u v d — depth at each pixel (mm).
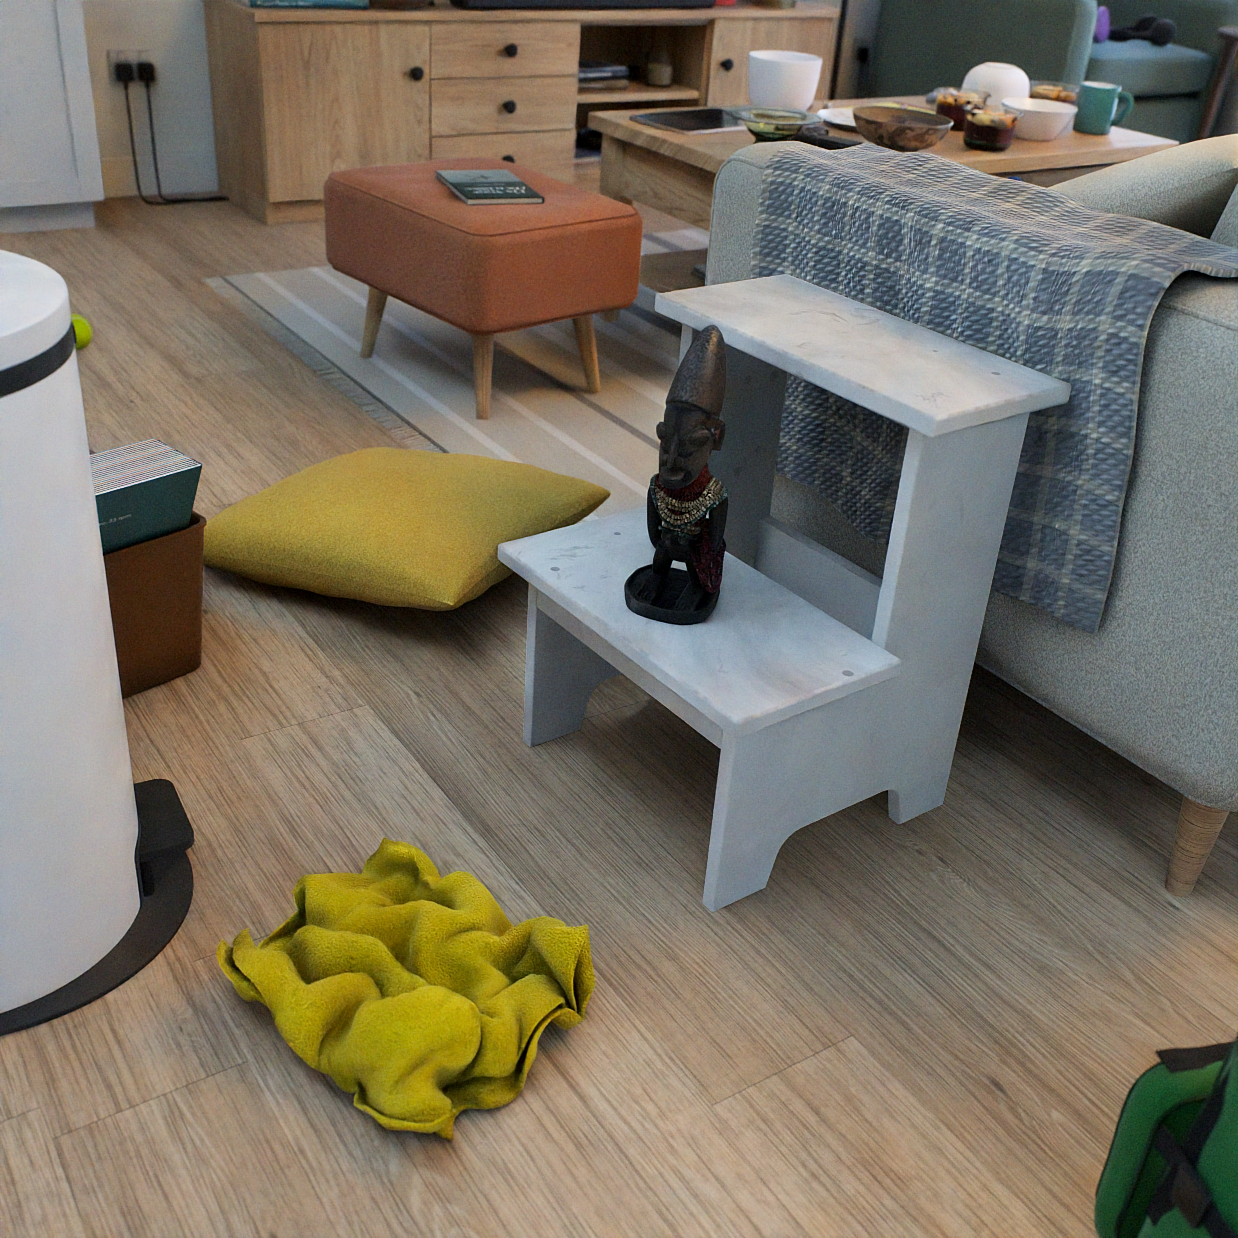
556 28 3677
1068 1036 1259
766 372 1562
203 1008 1221
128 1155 1085
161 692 1648
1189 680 1299
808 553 1605
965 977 1317
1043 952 1354
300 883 1290
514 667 1748
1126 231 1365
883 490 1540
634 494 2214
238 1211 1048
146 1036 1190
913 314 1470
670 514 1324
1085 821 1544
